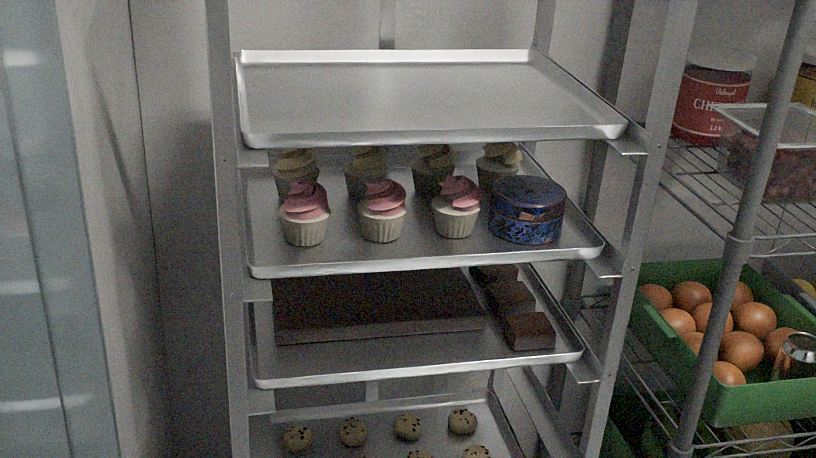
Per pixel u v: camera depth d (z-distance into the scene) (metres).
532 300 1.195
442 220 1.049
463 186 1.035
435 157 1.146
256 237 1.035
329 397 1.651
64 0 0.726
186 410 1.591
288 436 1.384
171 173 1.355
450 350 1.119
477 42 1.360
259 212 1.099
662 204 1.598
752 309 1.478
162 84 1.283
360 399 1.670
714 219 1.643
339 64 1.167
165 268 1.436
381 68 1.164
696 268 1.603
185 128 1.324
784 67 0.958
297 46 1.299
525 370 1.361
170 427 1.550
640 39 1.420
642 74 1.453
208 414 1.607
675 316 1.441
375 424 1.462
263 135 0.858
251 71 1.117
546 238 1.056
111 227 0.935
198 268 1.450
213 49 0.769
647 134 0.924
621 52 1.373
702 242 1.664
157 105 1.297
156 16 1.233
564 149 1.492
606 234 1.604
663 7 1.401
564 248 1.054
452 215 1.034
